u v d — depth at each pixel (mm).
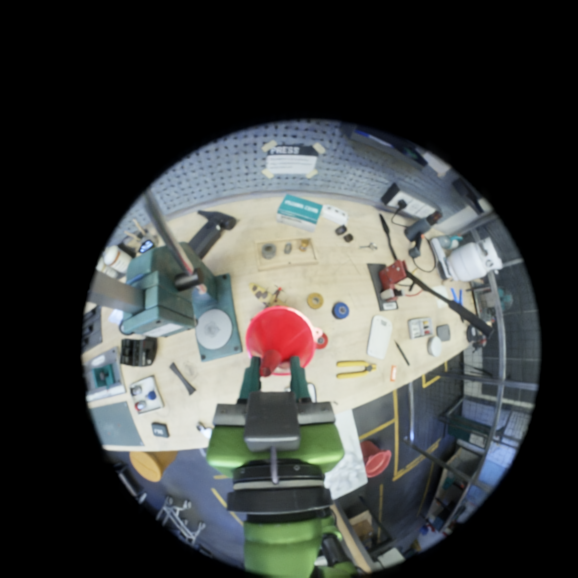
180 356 340
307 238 407
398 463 1692
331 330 445
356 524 1209
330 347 445
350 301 460
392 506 1767
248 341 236
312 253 417
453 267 586
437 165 187
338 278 450
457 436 1749
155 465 643
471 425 1296
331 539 207
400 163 231
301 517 54
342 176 318
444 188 298
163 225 70
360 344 469
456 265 559
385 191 380
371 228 488
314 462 82
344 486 594
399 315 511
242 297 383
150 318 102
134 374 291
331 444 91
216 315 336
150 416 304
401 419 1652
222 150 145
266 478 64
